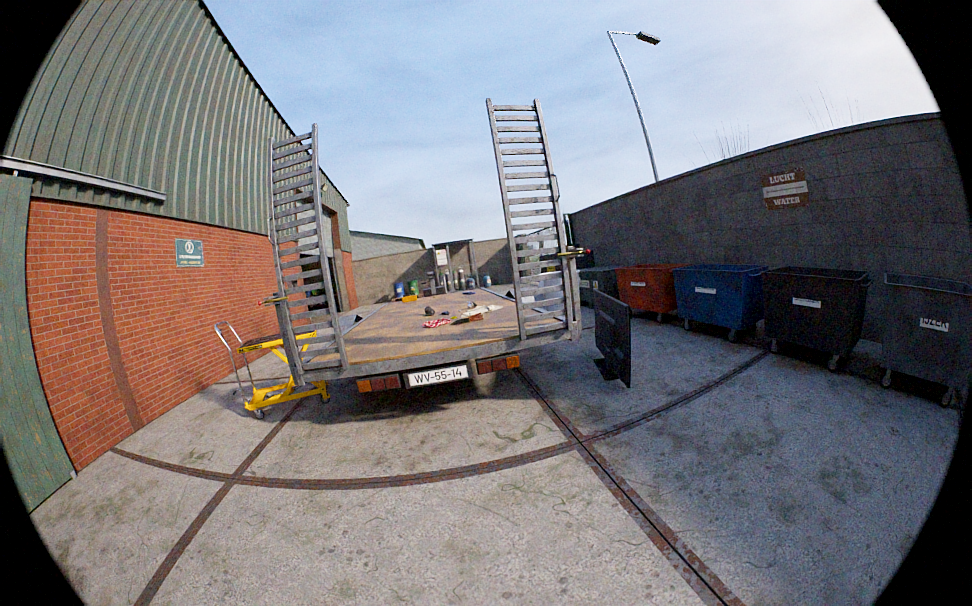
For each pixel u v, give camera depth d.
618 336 1.818
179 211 2.295
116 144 0.934
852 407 0.542
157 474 0.823
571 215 6.811
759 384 1.234
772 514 0.442
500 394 2.049
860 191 0.748
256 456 1.313
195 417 1.738
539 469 1.171
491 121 1.429
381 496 1.073
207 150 2.708
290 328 1.412
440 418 1.800
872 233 0.716
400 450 1.457
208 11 1.364
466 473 1.218
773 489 0.537
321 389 2.140
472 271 11.965
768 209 1.952
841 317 0.807
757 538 0.398
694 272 2.277
